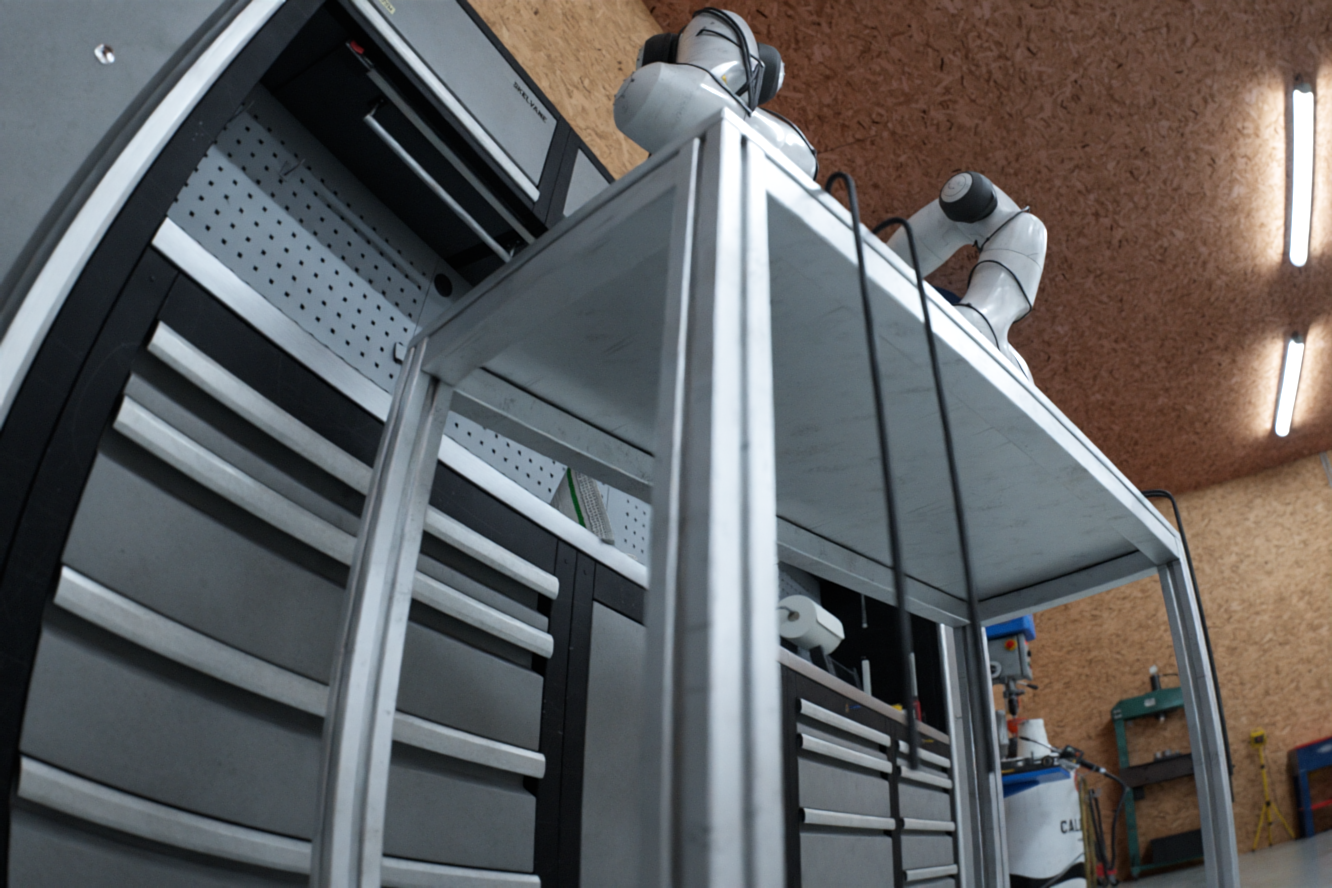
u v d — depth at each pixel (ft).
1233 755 18.557
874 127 12.756
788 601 8.606
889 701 8.992
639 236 1.824
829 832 5.031
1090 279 15.732
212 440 1.976
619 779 3.192
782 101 12.330
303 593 2.121
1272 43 10.848
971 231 4.759
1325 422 20.756
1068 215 14.301
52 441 1.473
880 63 11.734
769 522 1.218
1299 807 16.557
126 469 1.692
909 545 3.540
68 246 1.587
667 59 3.713
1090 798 11.617
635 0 10.547
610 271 1.916
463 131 4.561
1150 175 13.422
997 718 13.997
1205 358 17.988
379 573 1.846
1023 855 11.153
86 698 1.332
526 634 2.960
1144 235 14.674
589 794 2.977
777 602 8.913
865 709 6.262
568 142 5.749
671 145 1.804
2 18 1.377
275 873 1.646
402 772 2.192
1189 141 12.721
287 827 1.714
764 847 0.900
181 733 1.550
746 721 1.011
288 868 1.620
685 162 1.714
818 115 12.560
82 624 1.448
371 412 2.612
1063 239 14.816
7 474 1.321
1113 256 15.173
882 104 12.375
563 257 1.900
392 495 1.978
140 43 1.900
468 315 2.144
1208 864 2.664
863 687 9.229
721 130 1.682
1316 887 6.824
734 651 1.035
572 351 2.365
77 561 1.451
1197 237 14.670
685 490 1.229
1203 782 2.910
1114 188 13.717
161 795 1.406
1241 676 19.816
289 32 2.575
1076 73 11.735
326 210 4.423
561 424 2.578
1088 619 23.076
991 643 12.193
